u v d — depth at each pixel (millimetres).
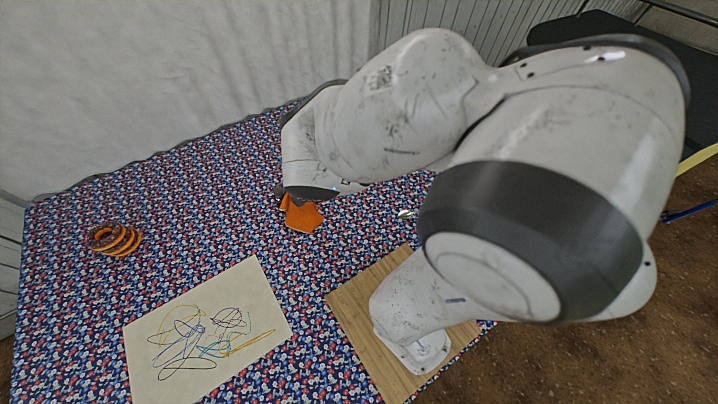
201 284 807
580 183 103
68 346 717
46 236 915
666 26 3204
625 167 108
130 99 942
